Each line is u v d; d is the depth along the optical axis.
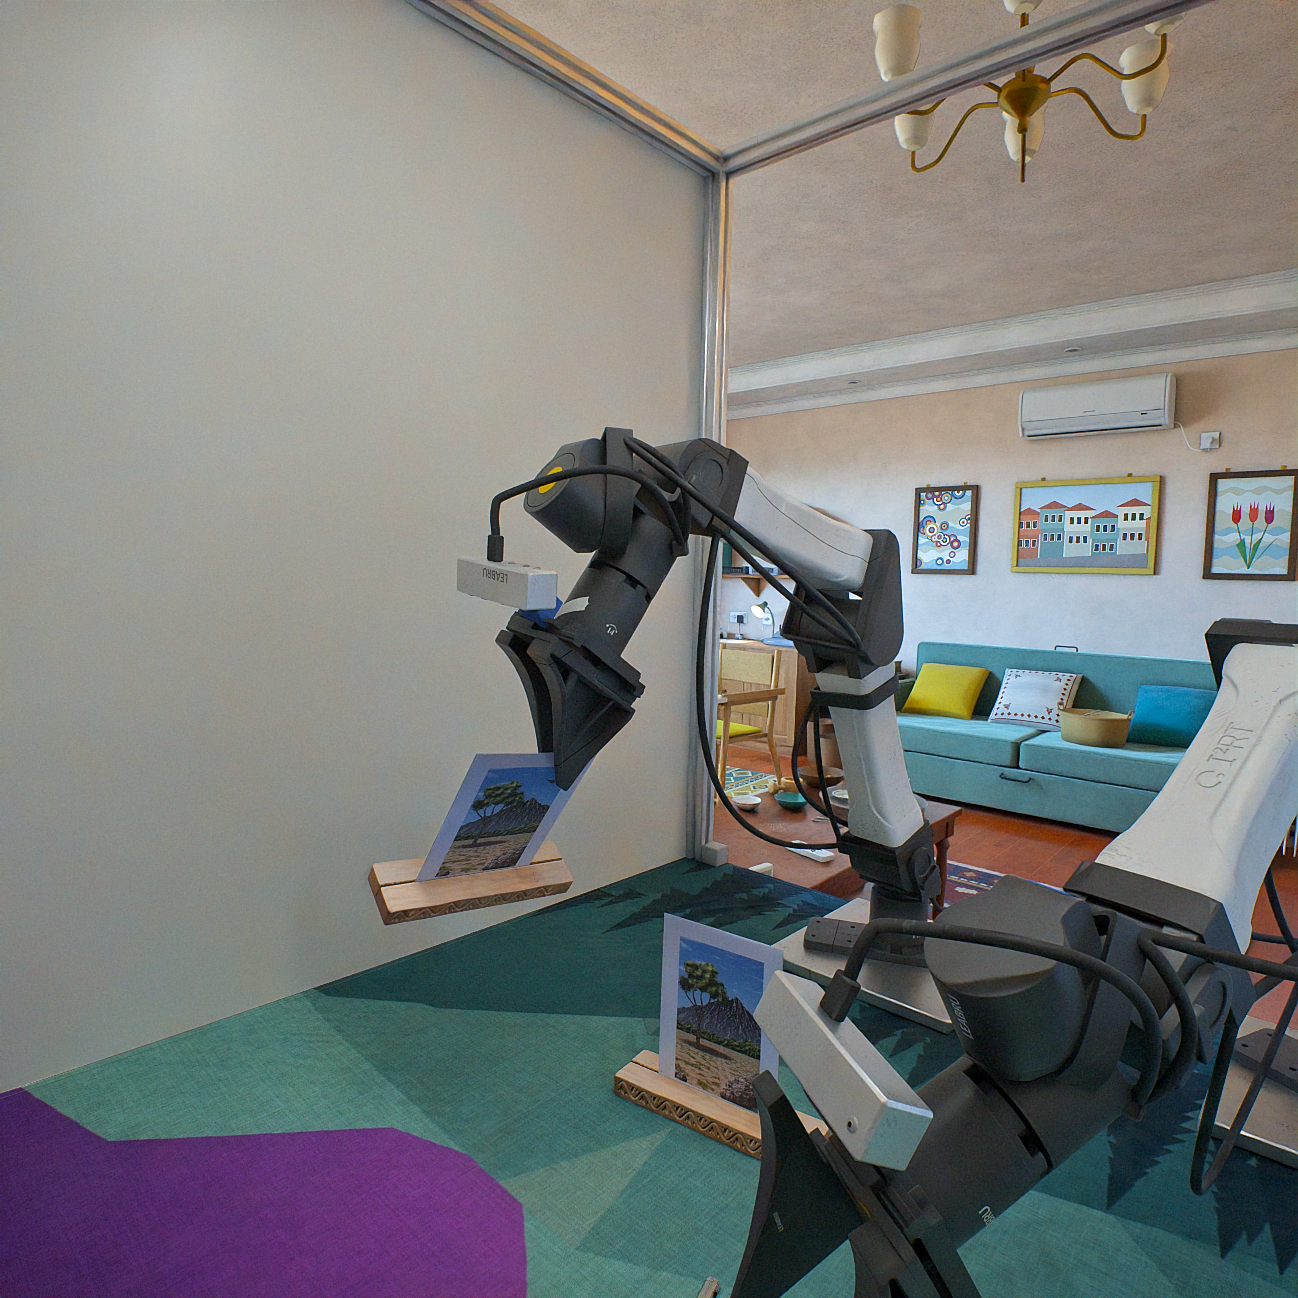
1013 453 4.965
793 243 3.582
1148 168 2.789
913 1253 0.276
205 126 0.660
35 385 0.591
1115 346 4.413
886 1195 0.305
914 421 5.384
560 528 0.567
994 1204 0.323
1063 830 3.999
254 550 0.722
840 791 2.839
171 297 0.654
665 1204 0.526
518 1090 0.644
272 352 0.719
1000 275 3.853
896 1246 0.279
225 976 0.729
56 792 0.622
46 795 0.617
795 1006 0.336
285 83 0.704
